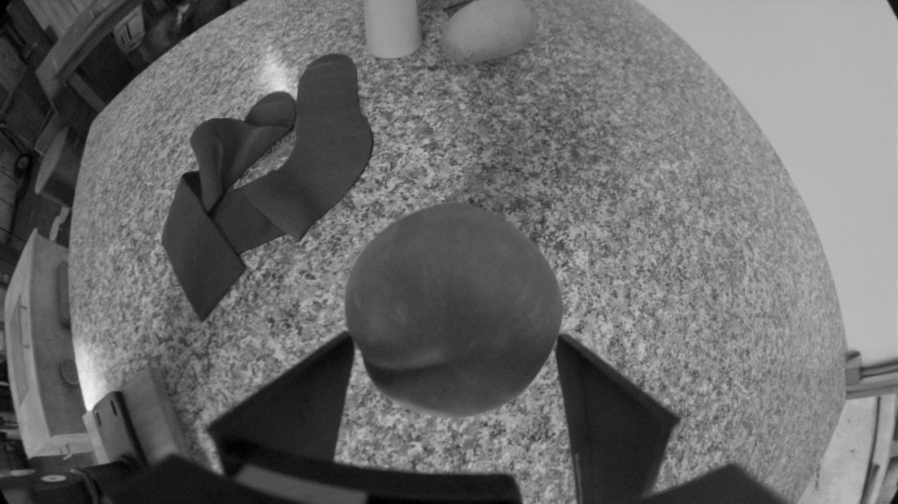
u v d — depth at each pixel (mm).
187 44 315
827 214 220
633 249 228
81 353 172
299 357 197
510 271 88
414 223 98
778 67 208
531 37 254
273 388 60
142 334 190
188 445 165
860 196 142
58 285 397
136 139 255
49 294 349
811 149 215
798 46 152
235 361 192
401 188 236
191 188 231
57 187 610
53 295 368
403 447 182
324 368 88
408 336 84
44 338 283
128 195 231
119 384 172
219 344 195
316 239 222
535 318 88
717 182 255
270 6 330
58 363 312
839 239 203
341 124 249
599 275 220
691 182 252
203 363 189
